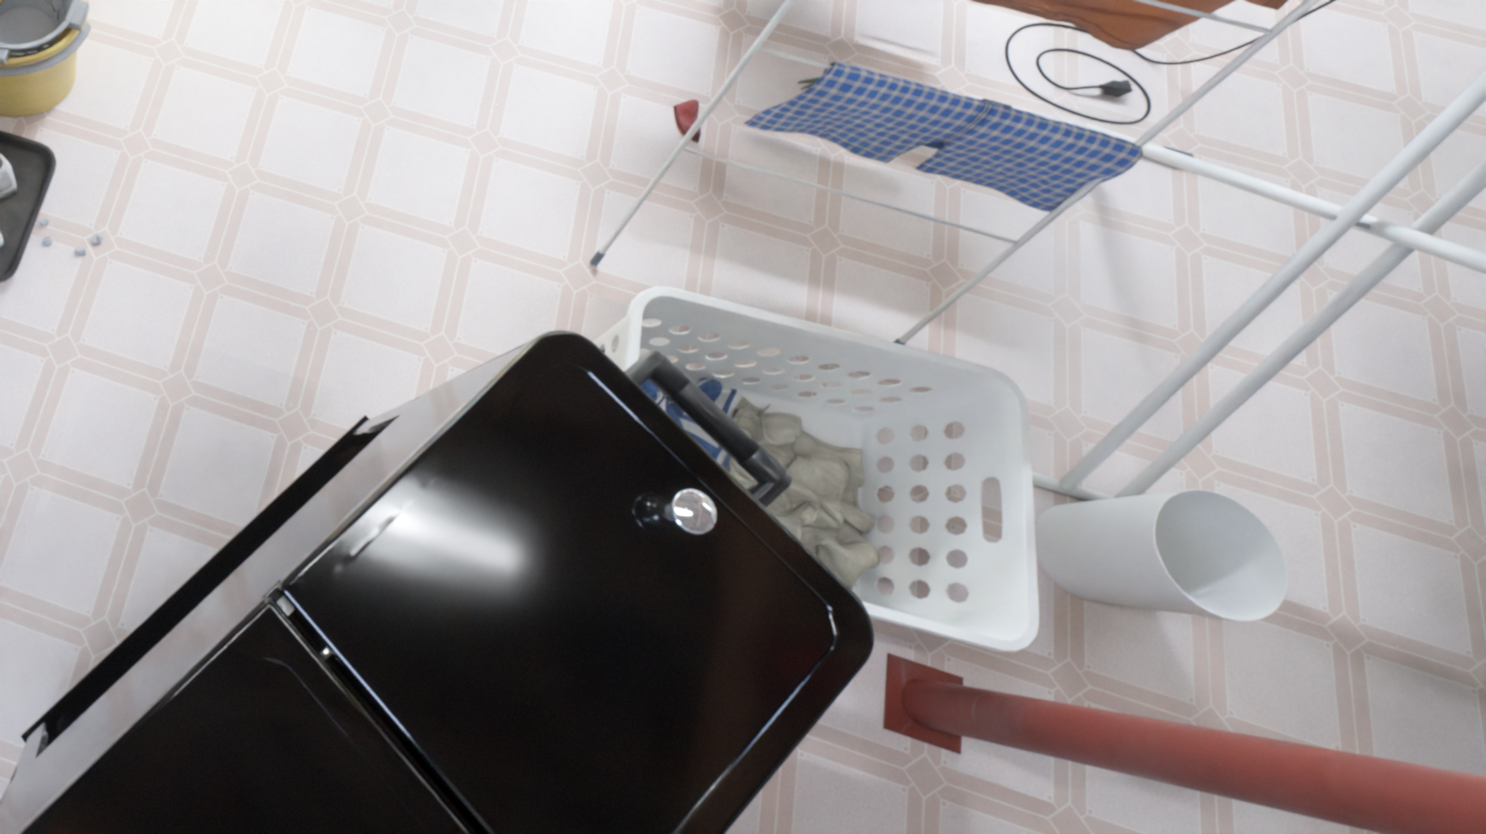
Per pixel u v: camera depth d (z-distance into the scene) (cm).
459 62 186.7
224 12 190.7
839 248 173.6
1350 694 148.8
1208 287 171.0
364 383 165.5
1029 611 128.0
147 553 156.2
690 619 75.6
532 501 78.7
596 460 79.8
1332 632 151.8
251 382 165.6
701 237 174.4
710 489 78.7
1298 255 133.2
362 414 163.7
